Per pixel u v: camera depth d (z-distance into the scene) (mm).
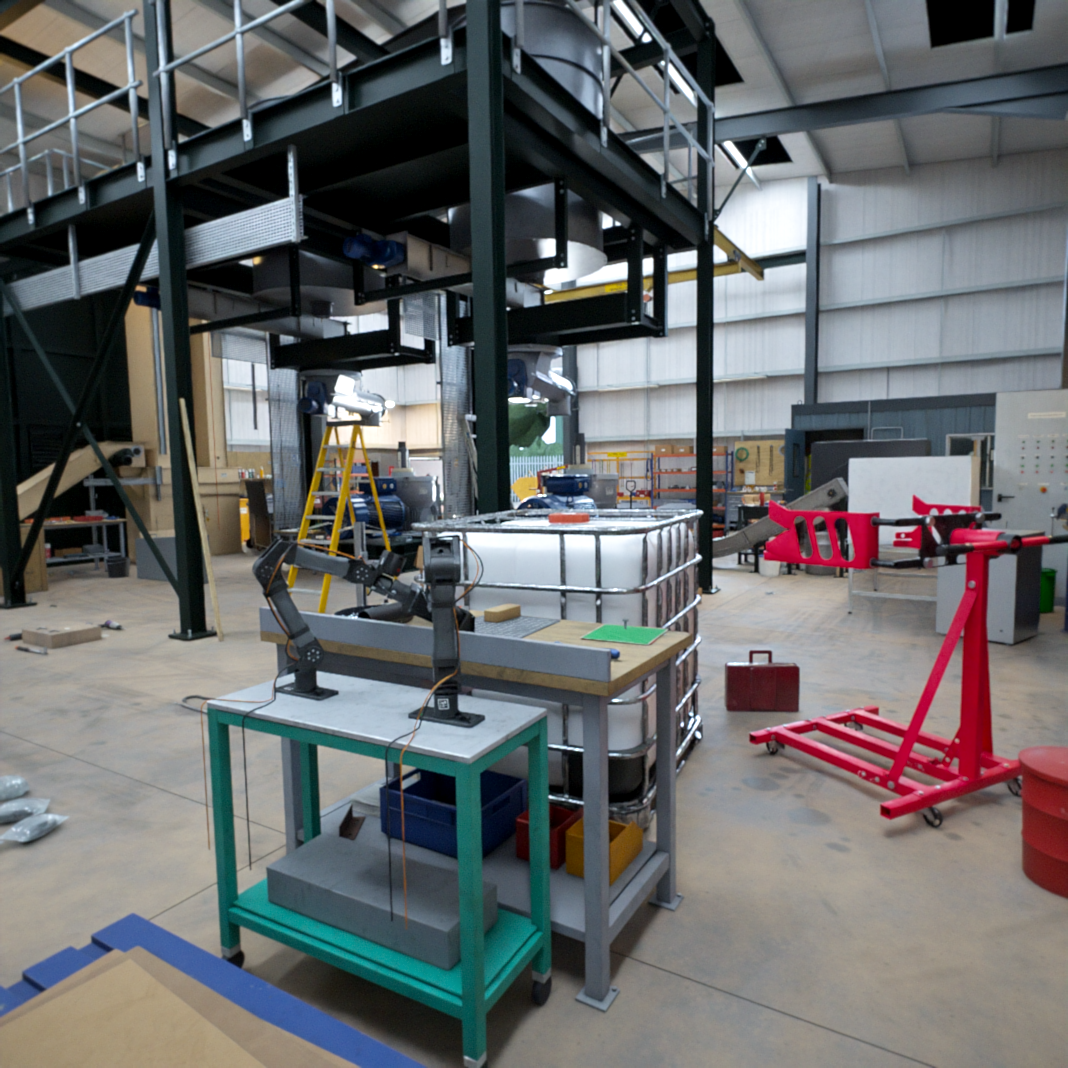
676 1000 1922
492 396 4478
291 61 10887
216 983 1807
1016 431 7048
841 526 9157
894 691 4526
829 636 6024
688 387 17015
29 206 7030
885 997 1920
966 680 2943
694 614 3647
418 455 21133
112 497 12355
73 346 11814
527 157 5627
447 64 4439
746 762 3470
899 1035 1791
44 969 1869
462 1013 1628
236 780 3359
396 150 5957
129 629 6755
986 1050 1741
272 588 1945
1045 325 13425
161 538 9821
